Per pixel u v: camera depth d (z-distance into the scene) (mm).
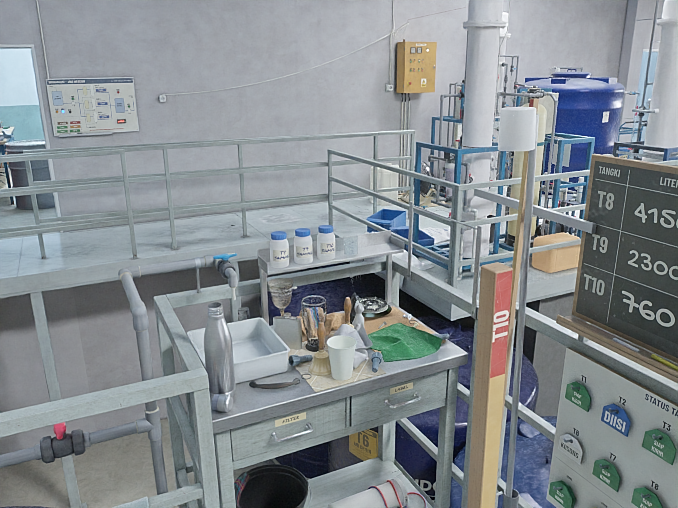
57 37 6022
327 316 2007
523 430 3883
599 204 1429
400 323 2072
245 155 7266
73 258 5660
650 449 1375
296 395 1635
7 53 9978
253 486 2059
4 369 6702
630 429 1439
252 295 7848
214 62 6790
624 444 1462
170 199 5742
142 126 6636
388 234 2193
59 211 6497
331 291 6280
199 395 1425
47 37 5983
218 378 1567
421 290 4944
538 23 8692
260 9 6852
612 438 1495
